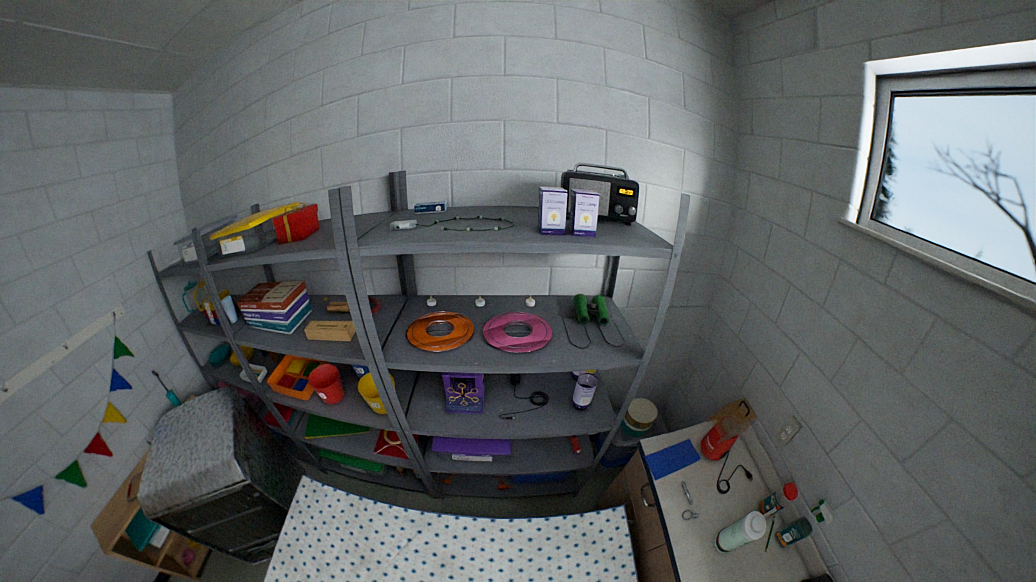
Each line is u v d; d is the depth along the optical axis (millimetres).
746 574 267
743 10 362
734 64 619
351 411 1048
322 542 511
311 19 535
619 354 866
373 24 625
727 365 1072
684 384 1473
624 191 784
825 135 321
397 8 597
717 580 302
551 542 637
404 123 887
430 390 1216
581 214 674
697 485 682
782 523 351
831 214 394
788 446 517
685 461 797
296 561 397
